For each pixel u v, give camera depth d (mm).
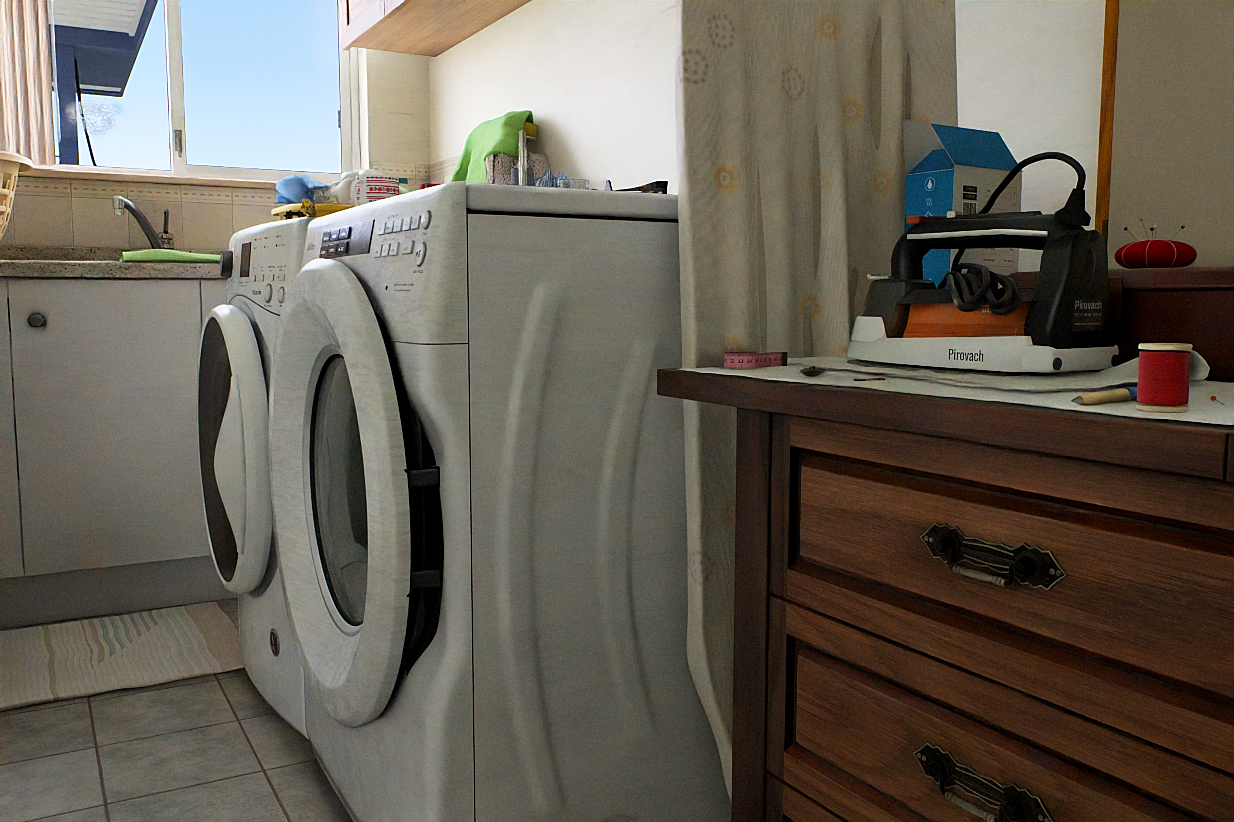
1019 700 782
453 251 1201
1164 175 1267
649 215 1327
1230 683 643
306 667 1583
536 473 1280
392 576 1217
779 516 1024
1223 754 648
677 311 1360
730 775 1351
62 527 2606
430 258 1206
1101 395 748
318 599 1617
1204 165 1224
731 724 1326
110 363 2626
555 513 1299
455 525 1239
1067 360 956
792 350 1355
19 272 2485
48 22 2994
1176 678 674
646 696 1389
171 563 2797
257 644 2086
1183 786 672
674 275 1353
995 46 1517
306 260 1738
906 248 1120
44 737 1966
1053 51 1433
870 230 1423
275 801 1717
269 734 1981
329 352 1517
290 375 1646
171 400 2705
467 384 1224
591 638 1341
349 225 1509
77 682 2227
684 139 1269
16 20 2983
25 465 2554
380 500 1211
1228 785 647
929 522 853
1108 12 1339
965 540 819
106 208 3123
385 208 1373
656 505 1372
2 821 1651
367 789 1482
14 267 2479
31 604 2641
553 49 2751
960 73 1576
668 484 1378
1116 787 723
